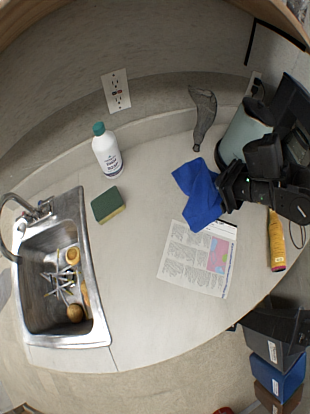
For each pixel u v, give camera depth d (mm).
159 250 369
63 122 321
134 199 425
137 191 434
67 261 485
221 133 523
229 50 267
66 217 410
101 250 373
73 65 211
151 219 401
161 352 271
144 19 175
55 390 609
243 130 306
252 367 691
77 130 367
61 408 482
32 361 212
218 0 122
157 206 414
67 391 645
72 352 259
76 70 226
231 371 755
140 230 391
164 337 287
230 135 363
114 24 168
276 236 312
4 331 771
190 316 304
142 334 291
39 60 150
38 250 475
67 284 466
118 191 400
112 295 330
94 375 796
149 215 405
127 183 446
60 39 141
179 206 412
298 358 289
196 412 584
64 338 272
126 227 395
